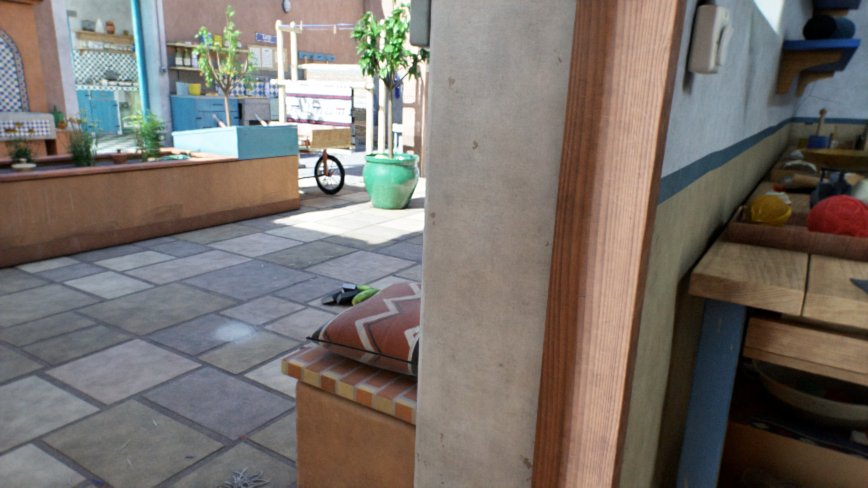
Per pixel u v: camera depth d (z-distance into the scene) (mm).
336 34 10691
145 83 8105
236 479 1636
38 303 2842
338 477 1344
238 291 3093
